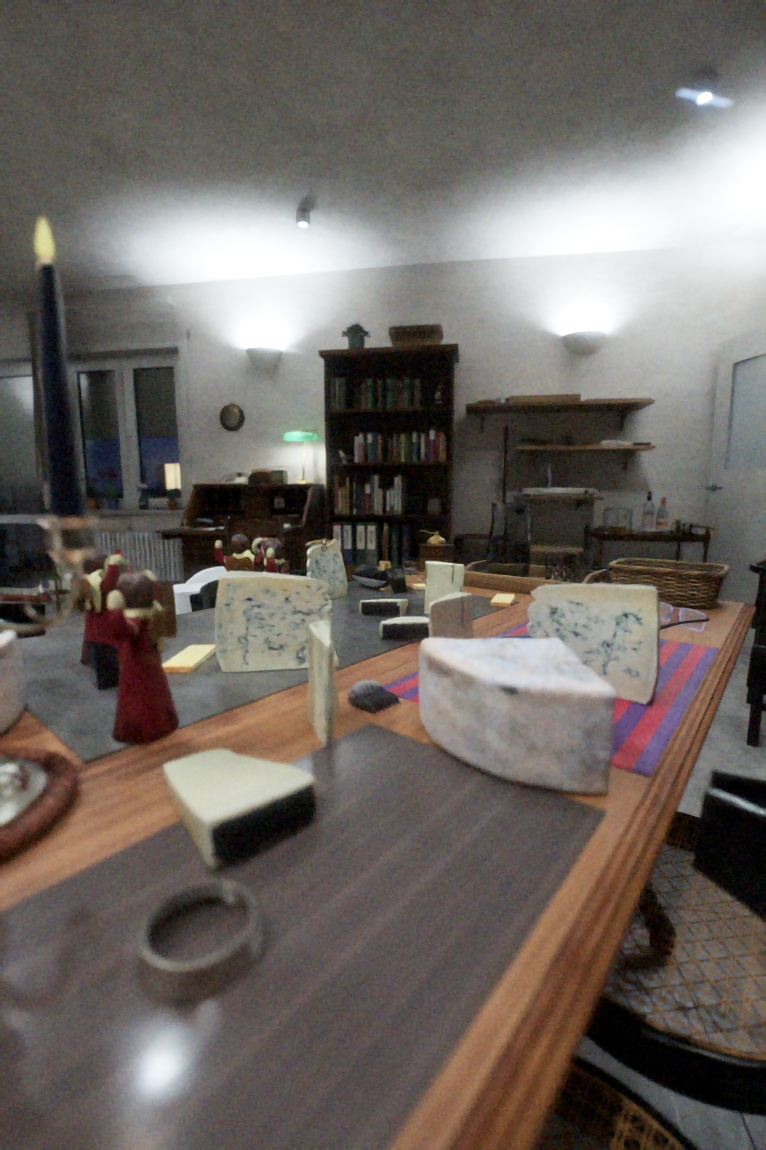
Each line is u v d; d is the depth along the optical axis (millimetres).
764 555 3006
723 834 378
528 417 3674
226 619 667
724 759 1883
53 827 359
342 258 3551
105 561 691
